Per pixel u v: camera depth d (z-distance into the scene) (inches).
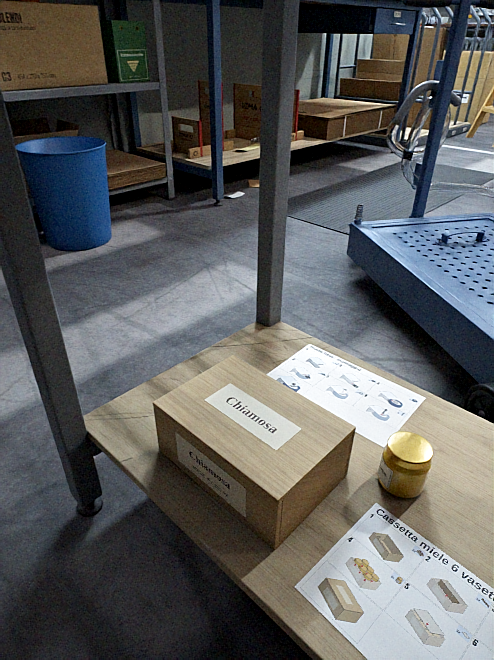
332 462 22.42
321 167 112.21
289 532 21.81
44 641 24.40
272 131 29.76
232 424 23.04
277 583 20.04
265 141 30.47
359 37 137.17
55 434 26.99
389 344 48.29
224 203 88.42
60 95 67.88
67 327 50.54
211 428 22.79
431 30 129.23
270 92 28.70
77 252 67.94
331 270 63.47
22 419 38.43
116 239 72.39
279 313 37.97
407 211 84.81
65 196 63.18
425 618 18.87
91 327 50.58
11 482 33.02
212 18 70.68
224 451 21.54
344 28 104.92
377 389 31.11
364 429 27.93
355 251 58.35
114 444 26.76
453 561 20.93
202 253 68.03
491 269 47.65
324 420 23.34
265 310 37.14
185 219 80.54
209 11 70.56
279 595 19.61
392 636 18.29
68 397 25.54
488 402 35.56
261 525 21.23
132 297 56.45
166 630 24.90
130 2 87.75
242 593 26.59
